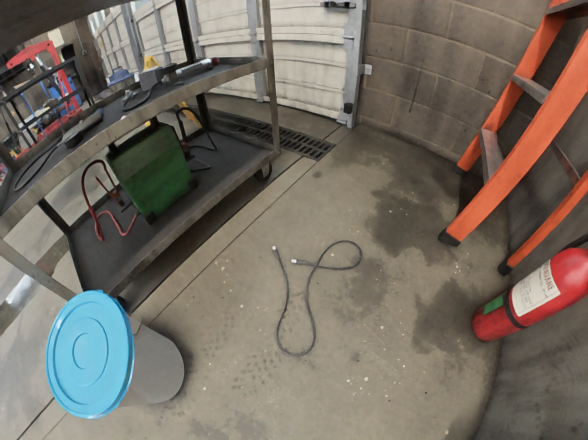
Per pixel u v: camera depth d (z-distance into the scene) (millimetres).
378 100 1163
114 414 369
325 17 933
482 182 974
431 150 1144
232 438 379
